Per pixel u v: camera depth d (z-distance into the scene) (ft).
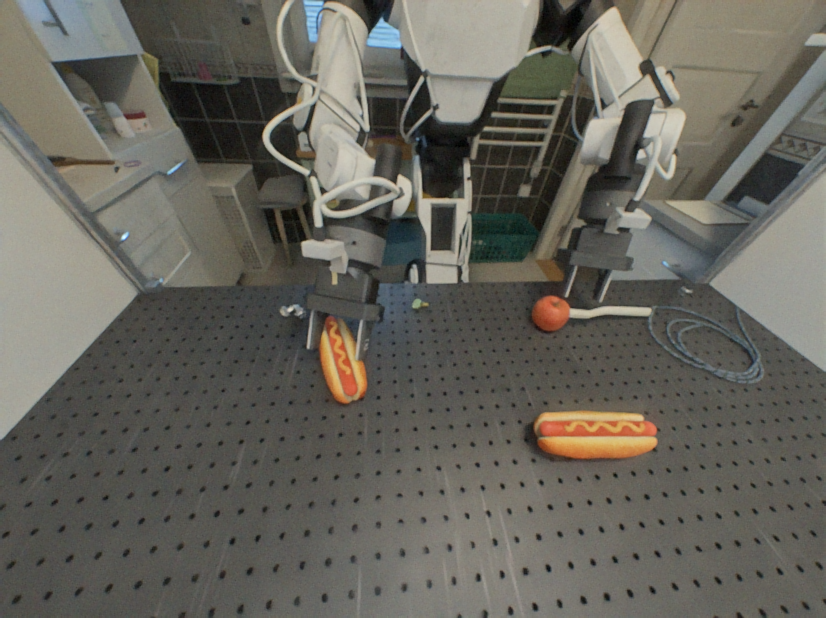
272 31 4.308
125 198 2.603
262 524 0.973
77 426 1.168
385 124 5.384
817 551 1.008
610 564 0.950
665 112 1.413
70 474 1.046
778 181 2.737
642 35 4.183
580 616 0.859
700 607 0.888
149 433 1.165
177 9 4.070
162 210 3.040
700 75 4.564
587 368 1.529
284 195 5.273
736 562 0.973
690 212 2.753
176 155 3.732
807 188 1.642
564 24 1.878
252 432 1.191
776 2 4.031
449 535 0.981
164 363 1.403
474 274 6.502
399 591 0.875
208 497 1.020
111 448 1.117
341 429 1.220
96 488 1.020
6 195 1.151
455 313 1.778
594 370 1.522
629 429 1.132
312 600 0.851
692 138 5.299
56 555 0.890
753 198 2.853
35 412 1.199
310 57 4.470
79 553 0.896
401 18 1.746
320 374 1.409
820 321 1.618
